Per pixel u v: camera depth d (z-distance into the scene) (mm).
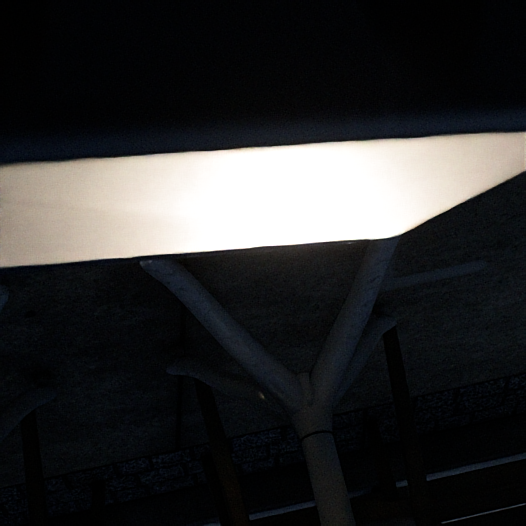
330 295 2564
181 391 2836
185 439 3104
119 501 3397
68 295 2316
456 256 2534
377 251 2236
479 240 2493
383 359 2931
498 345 3014
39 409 2745
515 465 3441
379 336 2570
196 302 2212
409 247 2452
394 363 2729
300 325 2661
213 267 2346
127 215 52
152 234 58
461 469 3478
